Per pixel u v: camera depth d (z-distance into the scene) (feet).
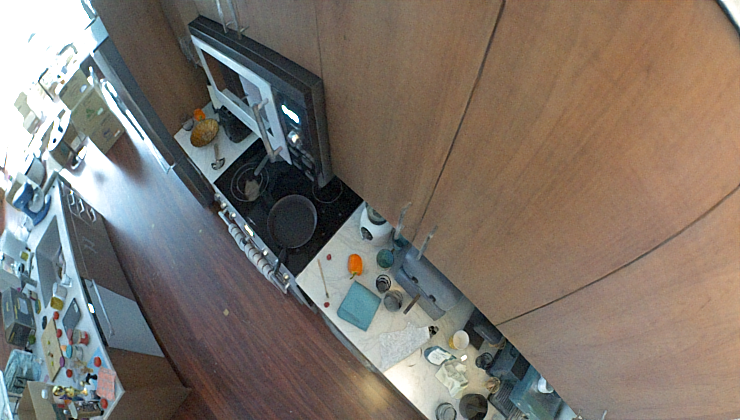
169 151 5.763
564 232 1.368
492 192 1.670
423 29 1.213
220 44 2.501
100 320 4.722
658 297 0.941
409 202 2.525
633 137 0.714
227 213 8.243
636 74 0.551
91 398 3.588
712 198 0.443
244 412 6.591
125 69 3.628
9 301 3.445
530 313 2.136
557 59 0.813
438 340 4.183
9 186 5.536
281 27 1.986
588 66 0.716
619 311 1.268
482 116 1.346
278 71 2.246
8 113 11.597
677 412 0.997
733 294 0.416
